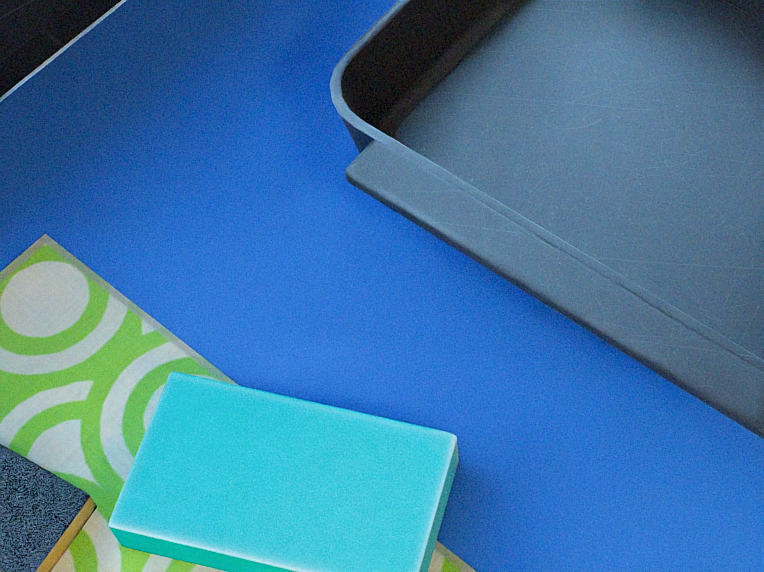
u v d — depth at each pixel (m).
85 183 0.655
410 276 0.628
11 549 0.548
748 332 0.607
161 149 0.665
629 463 0.581
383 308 0.619
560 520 0.568
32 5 0.630
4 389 0.598
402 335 0.612
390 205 0.585
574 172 0.651
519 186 0.647
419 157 0.593
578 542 0.563
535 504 0.572
